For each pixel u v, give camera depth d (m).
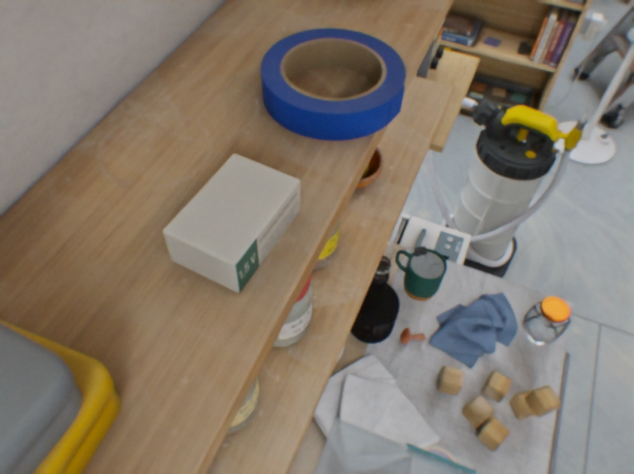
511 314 1.250
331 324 0.666
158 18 0.439
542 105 2.702
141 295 0.314
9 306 0.308
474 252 2.209
